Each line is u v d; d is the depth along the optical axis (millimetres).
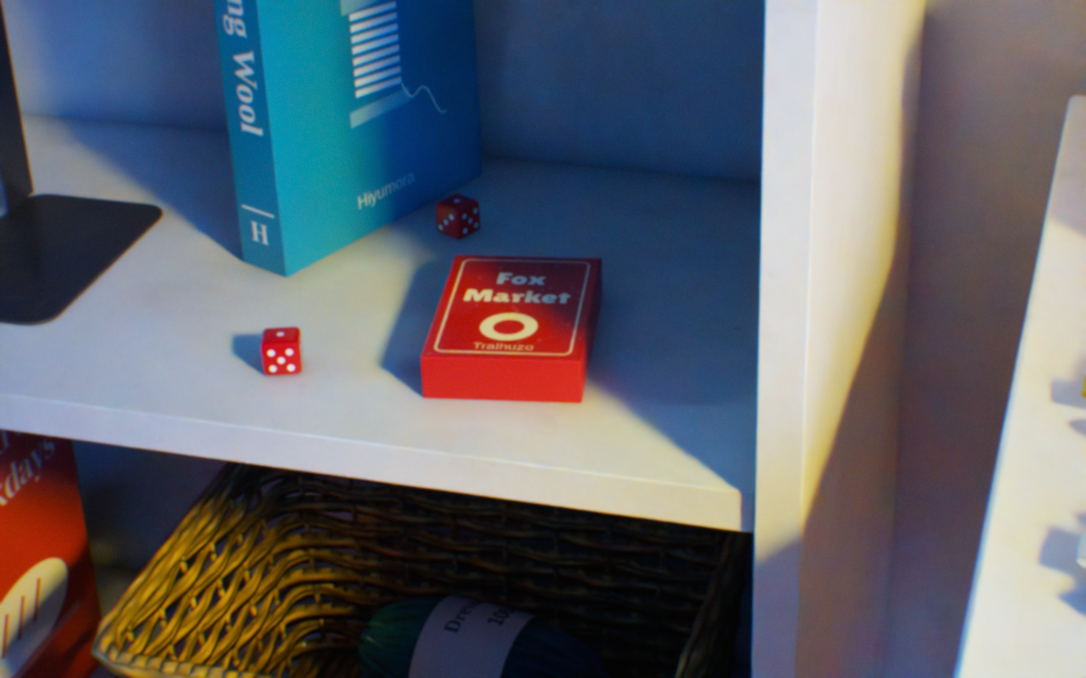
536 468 792
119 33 1078
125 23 1074
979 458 1092
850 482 895
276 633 1148
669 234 963
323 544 1148
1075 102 950
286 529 1142
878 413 972
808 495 770
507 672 1054
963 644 602
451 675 1062
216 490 1063
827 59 693
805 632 807
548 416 822
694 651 932
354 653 1181
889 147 893
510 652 1061
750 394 832
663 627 1109
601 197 1000
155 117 1097
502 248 955
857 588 971
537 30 1008
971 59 987
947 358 1069
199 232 980
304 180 925
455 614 1080
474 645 1064
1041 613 612
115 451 1219
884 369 976
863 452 930
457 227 960
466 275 889
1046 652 596
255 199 926
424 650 1070
